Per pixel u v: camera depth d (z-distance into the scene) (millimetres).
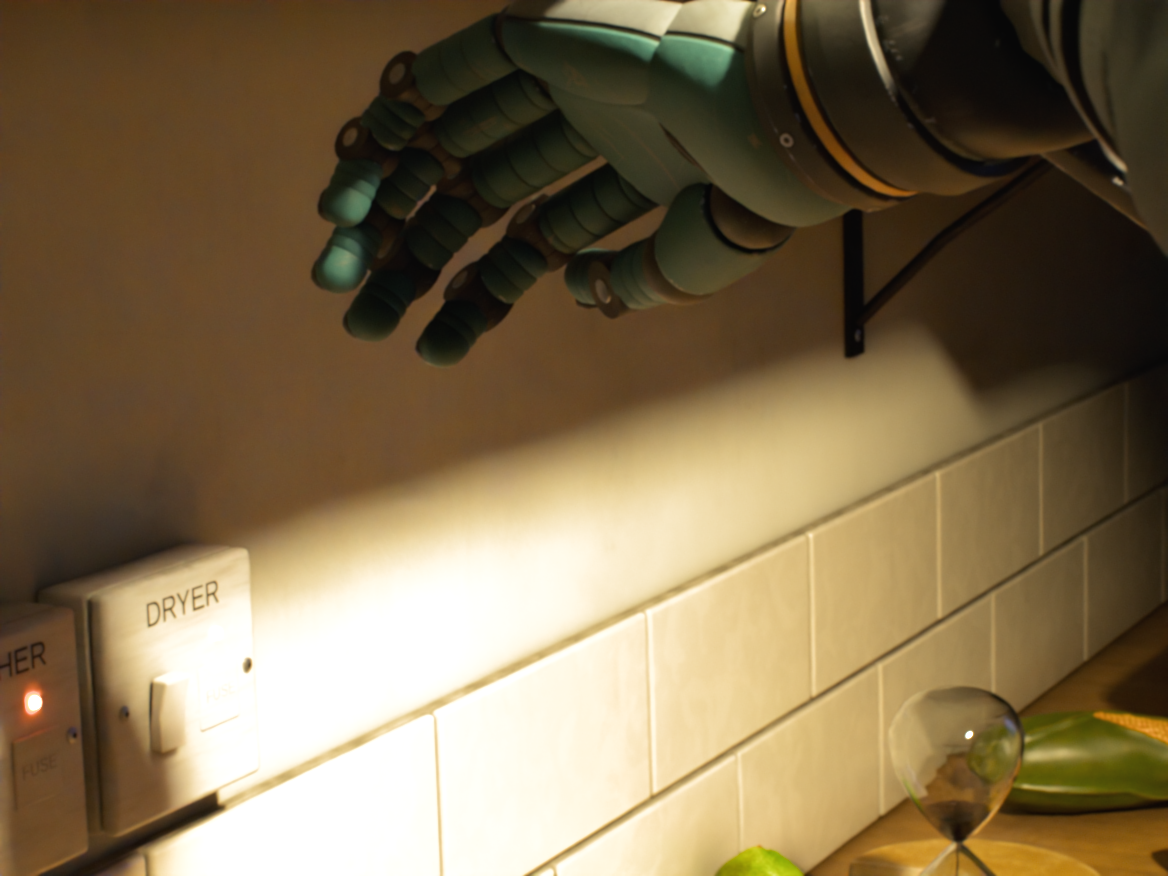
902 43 556
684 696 1349
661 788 1331
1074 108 556
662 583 1340
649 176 670
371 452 1093
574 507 1253
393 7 1090
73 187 916
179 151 968
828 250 1506
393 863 1108
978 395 1741
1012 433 1788
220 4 985
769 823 1452
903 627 1615
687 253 657
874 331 1574
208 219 986
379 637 1106
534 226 714
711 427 1382
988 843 1470
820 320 1501
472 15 1146
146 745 921
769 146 593
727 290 1390
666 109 609
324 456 1063
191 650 941
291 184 1032
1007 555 1780
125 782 911
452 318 718
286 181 1029
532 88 672
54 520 917
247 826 1013
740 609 1404
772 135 585
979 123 558
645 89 613
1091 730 1589
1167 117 346
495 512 1187
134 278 949
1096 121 435
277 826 1031
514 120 681
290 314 1036
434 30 1119
